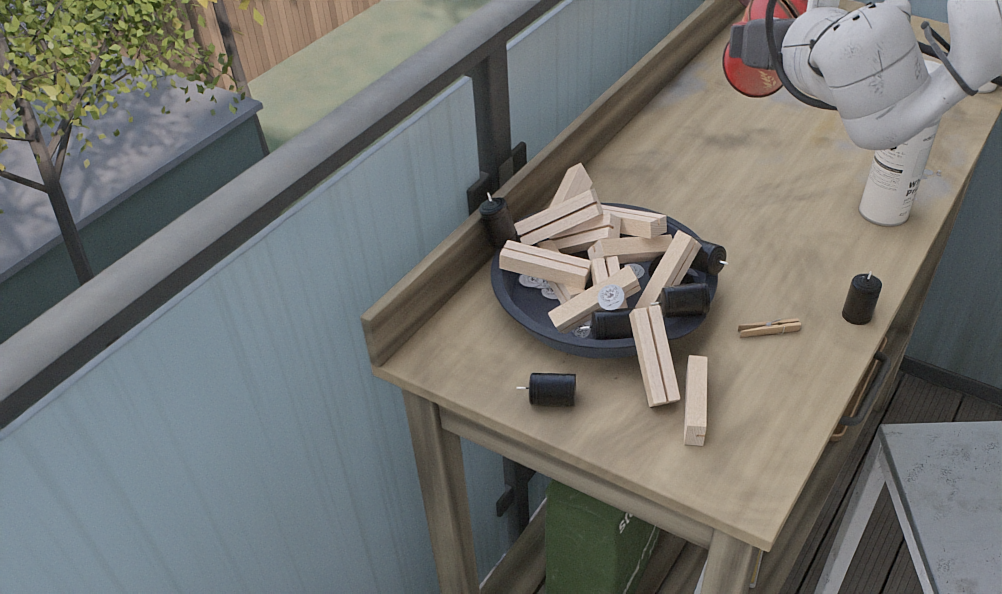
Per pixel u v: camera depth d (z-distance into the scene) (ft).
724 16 5.084
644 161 4.288
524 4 3.595
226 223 2.671
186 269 2.586
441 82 3.288
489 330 3.530
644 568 5.151
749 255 3.832
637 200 4.087
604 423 3.216
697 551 5.289
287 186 2.812
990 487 3.673
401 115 3.162
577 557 4.420
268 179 2.791
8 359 2.281
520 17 3.570
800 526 5.407
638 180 4.188
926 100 2.233
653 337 3.254
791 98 4.661
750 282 3.718
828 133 4.446
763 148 4.359
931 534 3.523
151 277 2.509
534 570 5.201
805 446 3.148
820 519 6.459
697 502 2.990
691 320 3.371
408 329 3.463
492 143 3.805
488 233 3.614
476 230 3.623
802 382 3.348
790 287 3.697
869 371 6.197
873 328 3.538
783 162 4.282
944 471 3.726
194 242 2.602
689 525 3.220
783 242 3.889
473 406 3.268
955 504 3.617
